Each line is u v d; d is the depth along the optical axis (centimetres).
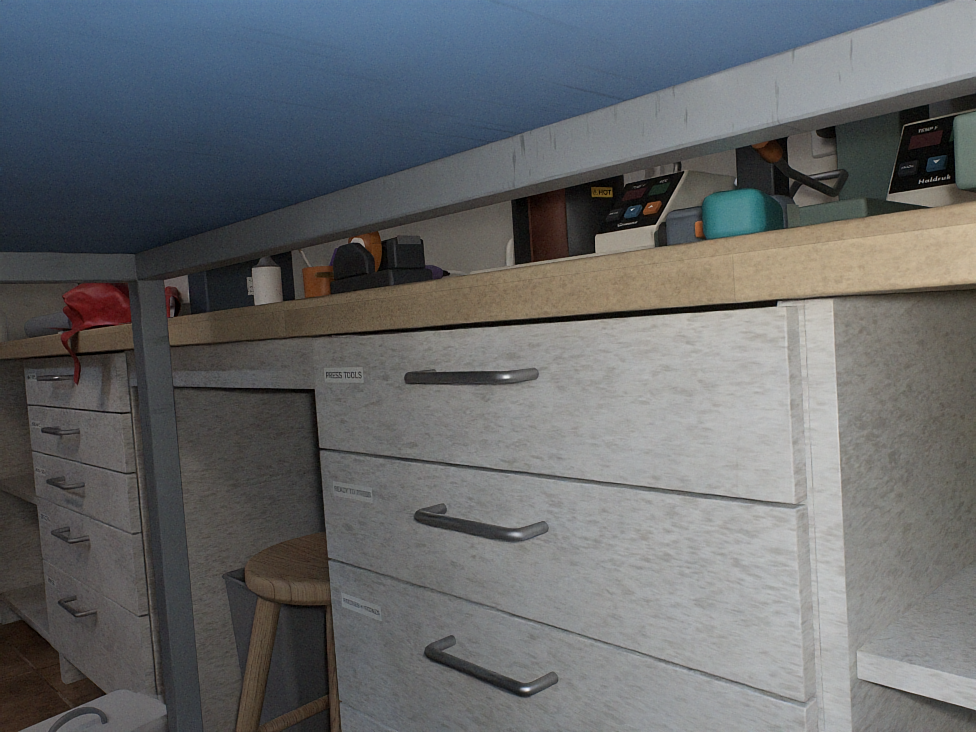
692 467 54.2
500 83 36.6
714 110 37.1
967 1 29.4
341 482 86.9
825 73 33.3
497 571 69.6
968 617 54.1
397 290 69.3
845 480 49.4
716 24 30.9
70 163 46.2
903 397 55.9
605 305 52.8
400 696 82.1
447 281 64.3
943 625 53.1
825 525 49.9
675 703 56.9
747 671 52.5
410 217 55.6
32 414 179.4
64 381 159.3
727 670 53.6
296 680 134.0
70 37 28.0
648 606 57.9
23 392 235.2
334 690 101.4
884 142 85.9
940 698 46.7
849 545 49.7
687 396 54.1
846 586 49.3
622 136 41.0
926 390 58.9
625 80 37.4
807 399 50.0
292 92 35.8
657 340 55.4
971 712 65.2
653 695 58.3
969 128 44.1
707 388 52.9
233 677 150.2
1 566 230.9
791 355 49.0
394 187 54.9
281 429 157.4
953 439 62.8
